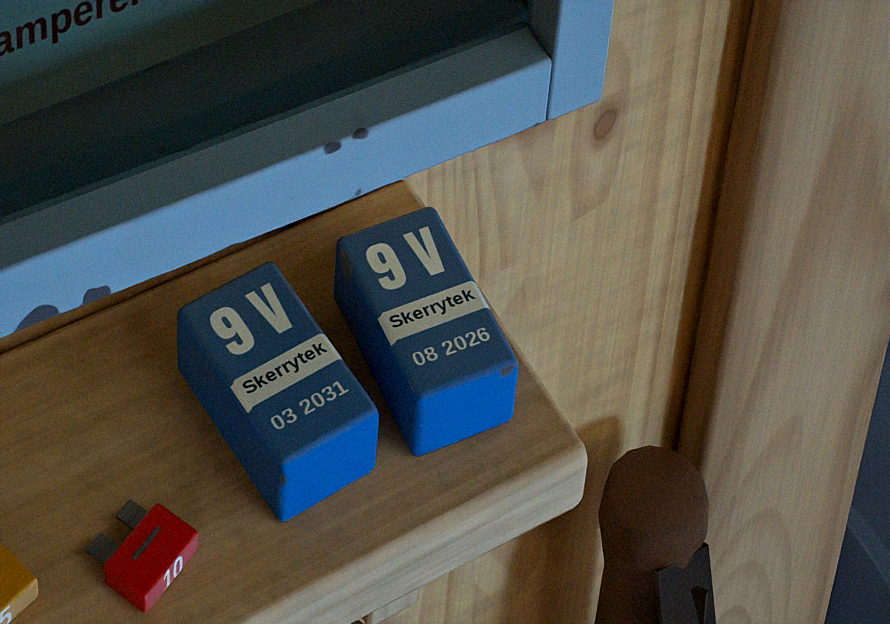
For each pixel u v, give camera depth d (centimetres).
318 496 55.6
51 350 57.9
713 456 74.7
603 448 74.1
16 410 56.8
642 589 72.2
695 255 71.4
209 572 54.5
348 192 50.3
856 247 72.9
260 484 55.5
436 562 56.4
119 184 48.2
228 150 49.0
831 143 69.4
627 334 71.6
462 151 51.4
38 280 47.2
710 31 66.2
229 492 55.9
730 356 72.3
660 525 71.0
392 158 50.5
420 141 50.6
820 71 67.3
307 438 54.7
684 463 72.4
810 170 69.5
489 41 51.5
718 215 70.3
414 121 50.2
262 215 49.4
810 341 74.3
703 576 72.2
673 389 74.4
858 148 70.2
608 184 67.3
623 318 71.1
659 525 71.0
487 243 65.8
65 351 57.9
